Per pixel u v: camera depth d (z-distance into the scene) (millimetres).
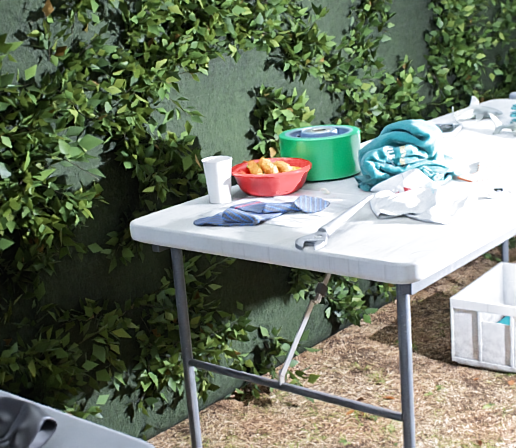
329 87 3169
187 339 2239
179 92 2660
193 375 2265
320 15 2985
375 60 3379
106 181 2489
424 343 3308
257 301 3006
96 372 2365
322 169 2379
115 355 2507
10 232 2277
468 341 3060
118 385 2488
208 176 2254
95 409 2471
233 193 2355
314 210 2108
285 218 2080
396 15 3455
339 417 2824
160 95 2440
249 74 2875
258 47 2812
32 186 2218
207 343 2681
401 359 1850
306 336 2986
